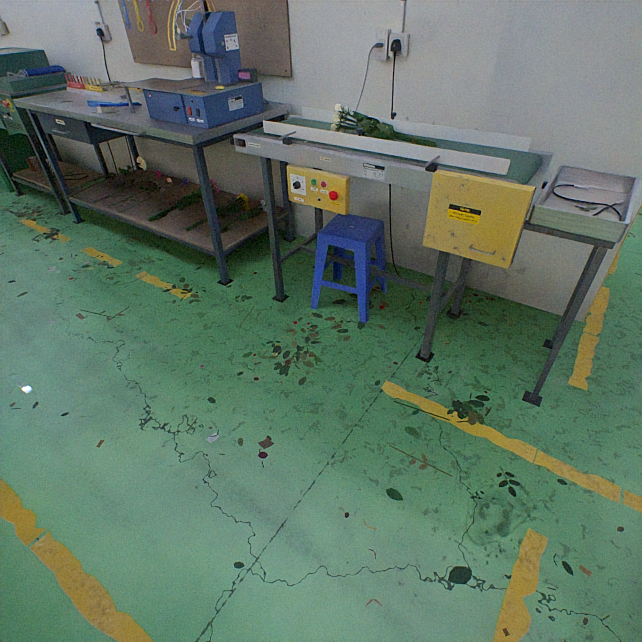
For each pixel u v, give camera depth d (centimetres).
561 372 184.2
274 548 128.9
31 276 256.6
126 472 150.4
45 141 278.6
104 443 160.3
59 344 206.2
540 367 186.9
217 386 182.1
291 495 142.2
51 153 284.1
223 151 289.5
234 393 178.7
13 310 229.3
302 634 111.6
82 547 130.3
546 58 162.1
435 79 188.5
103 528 134.8
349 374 186.0
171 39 258.9
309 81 224.1
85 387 183.3
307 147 167.7
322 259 205.1
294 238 287.4
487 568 123.2
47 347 204.6
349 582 121.1
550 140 176.1
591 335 202.9
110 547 130.1
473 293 232.6
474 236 141.3
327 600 117.6
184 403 175.0
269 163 184.6
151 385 183.4
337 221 206.1
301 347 200.4
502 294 227.9
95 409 173.5
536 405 169.7
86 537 132.7
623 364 187.2
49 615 116.2
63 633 112.9
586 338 201.3
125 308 228.5
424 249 240.5
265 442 158.9
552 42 158.5
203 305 229.2
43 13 318.5
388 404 172.2
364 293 204.4
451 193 137.6
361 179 238.9
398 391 177.5
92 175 344.5
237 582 121.7
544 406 169.7
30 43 349.1
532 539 129.2
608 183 150.9
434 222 146.9
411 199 227.8
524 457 151.6
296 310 223.8
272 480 146.7
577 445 155.1
